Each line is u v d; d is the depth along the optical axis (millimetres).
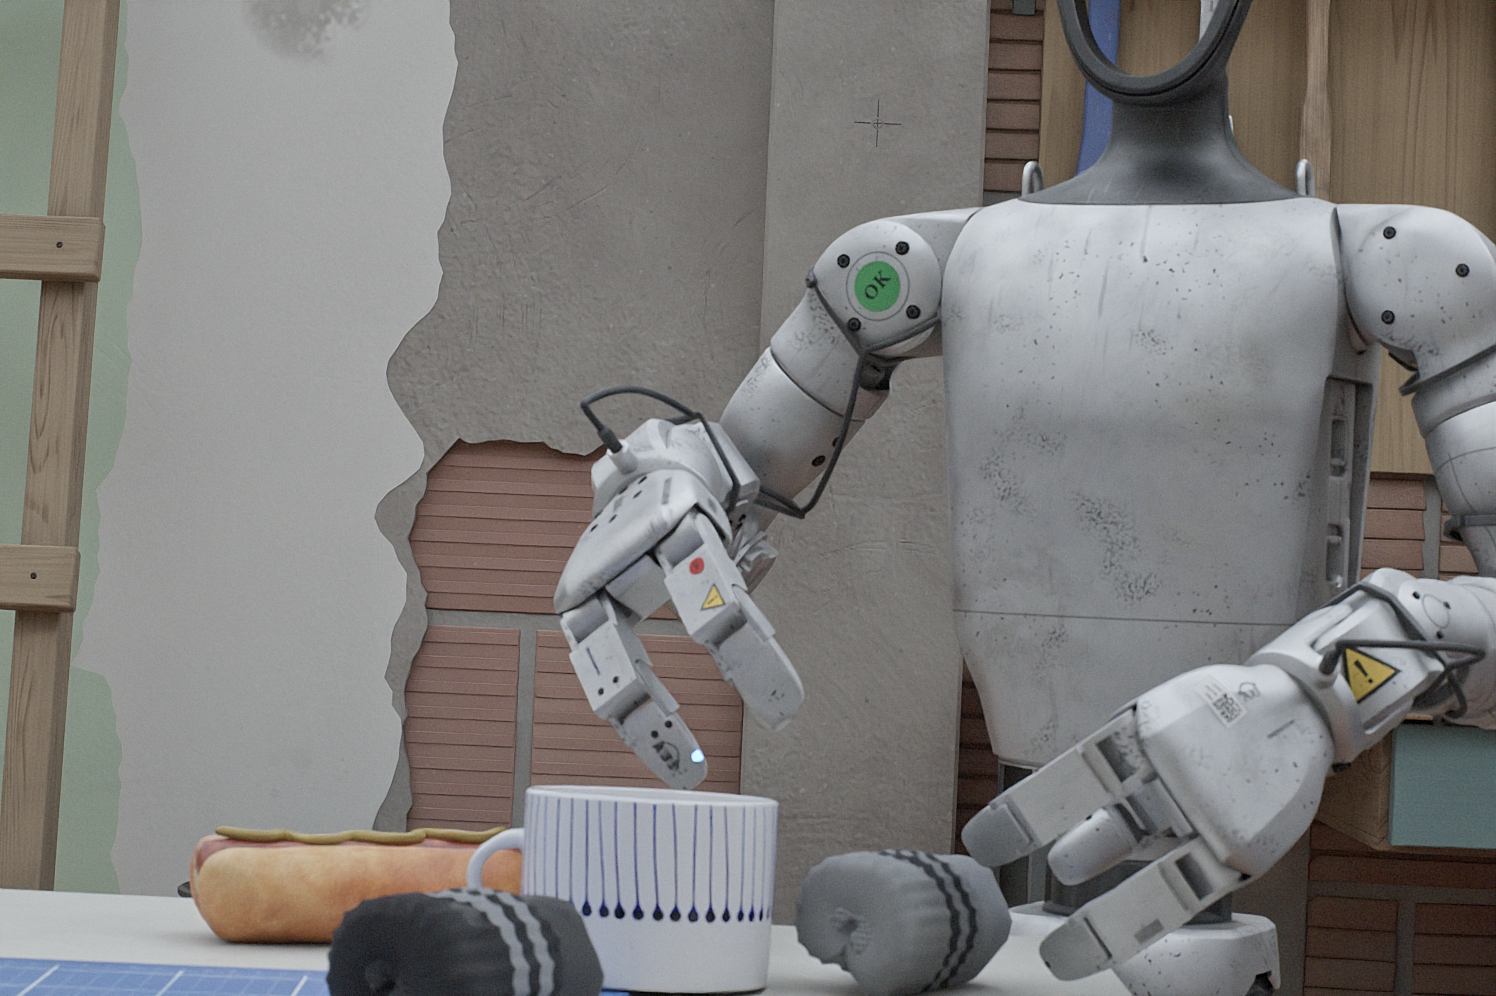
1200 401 1602
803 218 3073
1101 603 1627
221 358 3140
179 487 3139
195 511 3138
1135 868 1643
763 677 1462
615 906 1331
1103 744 1350
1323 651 1393
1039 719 1647
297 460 3138
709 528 1491
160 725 3135
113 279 3142
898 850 1407
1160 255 1626
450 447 3143
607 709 1474
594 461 3149
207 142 3144
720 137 3142
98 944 1427
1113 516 1622
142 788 3134
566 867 1342
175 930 1489
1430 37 3142
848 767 3065
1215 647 1609
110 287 3142
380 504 3138
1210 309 1608
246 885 1435
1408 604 1434
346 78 3144
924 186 3073
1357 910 3145
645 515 1499
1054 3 3145
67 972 1315
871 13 3076
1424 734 2645
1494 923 3143
